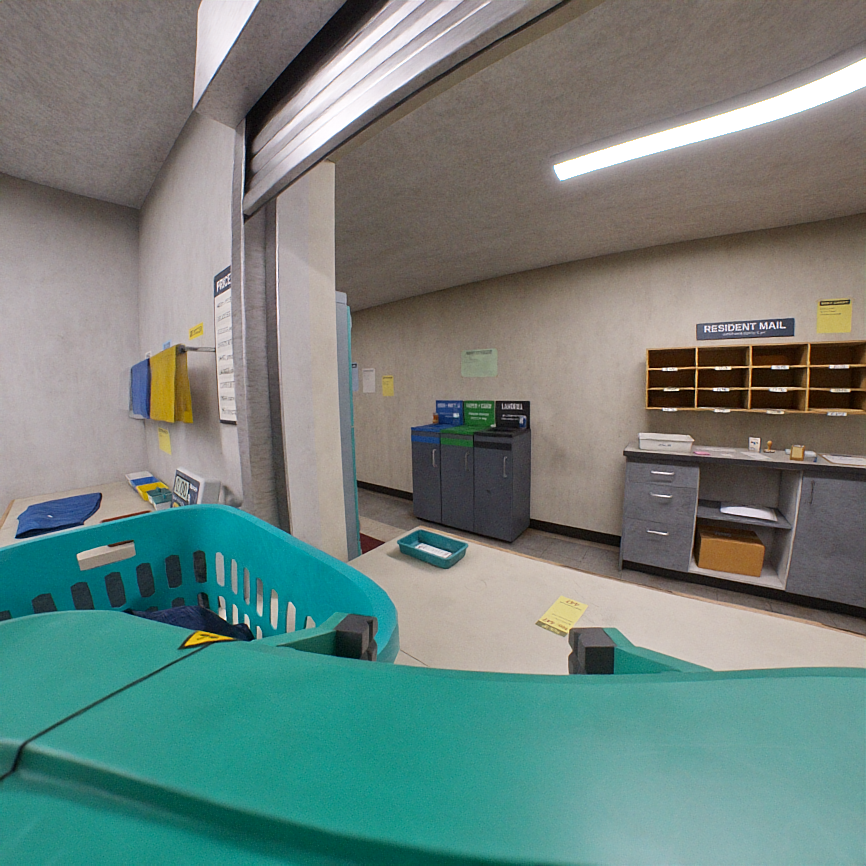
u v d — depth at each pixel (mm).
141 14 707
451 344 3564
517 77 988
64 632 56
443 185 1661
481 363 3363
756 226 1892
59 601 382
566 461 2927
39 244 1293
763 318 1983
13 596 344
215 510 534
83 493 1395
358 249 2456
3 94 878
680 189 1590
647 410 2499
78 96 899
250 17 400
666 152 1314
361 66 403
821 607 1639
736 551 1930
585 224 2073
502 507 2860
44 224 1299
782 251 1867
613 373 2630
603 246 2412
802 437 1901
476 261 2769
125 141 1117
